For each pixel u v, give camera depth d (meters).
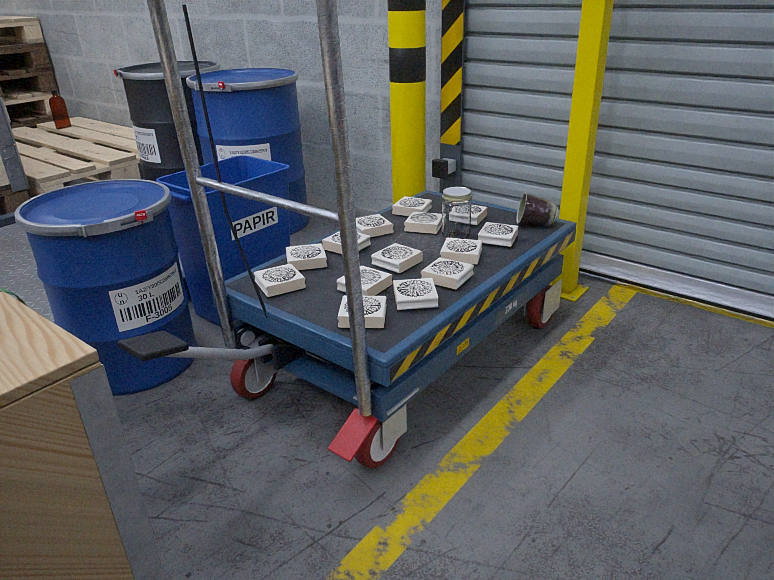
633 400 1.414
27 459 0.511
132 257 1.357
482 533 1.089
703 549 1.048
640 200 1.798
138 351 1.016
